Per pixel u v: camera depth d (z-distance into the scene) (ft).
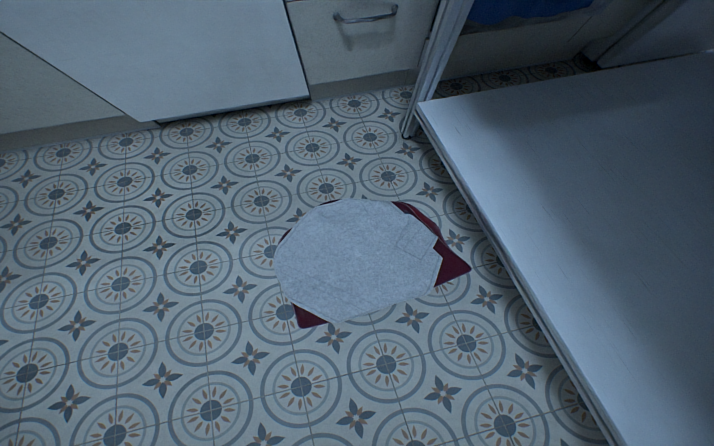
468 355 2.132
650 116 2.265
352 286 1.945
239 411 1.982
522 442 1.895
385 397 2.014
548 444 1.890
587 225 1.839
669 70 2.512
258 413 1.976
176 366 2.109
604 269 1.707
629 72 2.503
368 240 2.122
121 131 3.106
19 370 2.102
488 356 2.128
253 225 2.626
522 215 1.874
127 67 2.133
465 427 1.934
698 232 1.812
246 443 1.901
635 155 2.091
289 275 1.987
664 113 2.279
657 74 2.489
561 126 2.223
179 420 1.960
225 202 2.738
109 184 2.841
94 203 2.741
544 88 2.417
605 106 2.318
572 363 1.526
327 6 2.023
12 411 1.988
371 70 2.803
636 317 1.584
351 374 2.079
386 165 2.926
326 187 2.811
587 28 2.904
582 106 2.319
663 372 1.462
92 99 2.381
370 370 2.090
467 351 2.144
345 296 1.890
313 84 3.047
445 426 1.937
